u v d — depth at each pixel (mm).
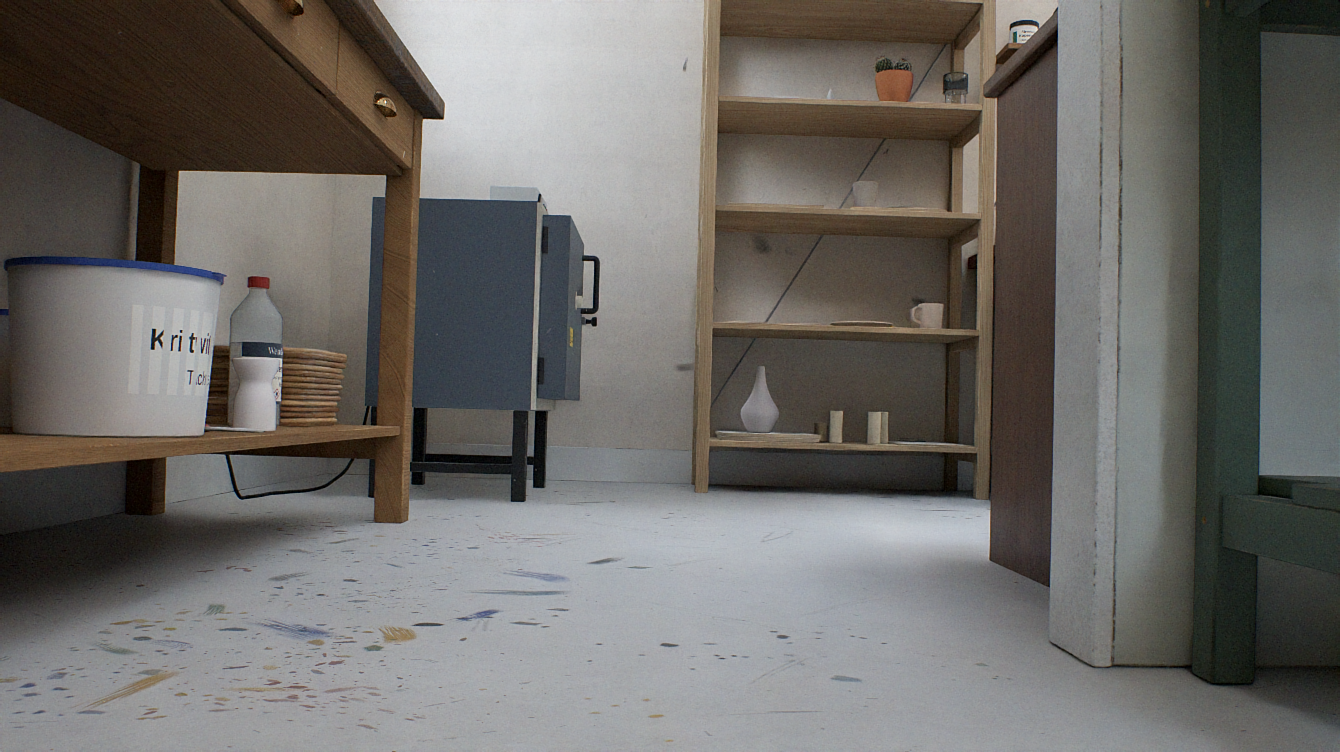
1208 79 1075
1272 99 1124
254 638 1133
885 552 2009
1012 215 1848
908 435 3773
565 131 3788
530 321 2869
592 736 832
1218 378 1046
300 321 3456
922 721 895
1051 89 1670
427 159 3779
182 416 1285
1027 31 3676
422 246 2871
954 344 3687
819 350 3777
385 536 2039
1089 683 1036
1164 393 1113
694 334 3773
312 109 1773
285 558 1714
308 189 3493
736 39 3806
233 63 1534
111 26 1384
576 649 1133
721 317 3776
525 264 2873
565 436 3757
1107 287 1111
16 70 1578
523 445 2864
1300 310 1117
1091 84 1142
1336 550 857
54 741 768
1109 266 1112
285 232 3292
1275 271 1118
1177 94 1122
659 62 3800
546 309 2883
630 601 1427
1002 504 1860
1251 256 1048
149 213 2272
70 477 2073
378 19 1807
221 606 1299
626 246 3779
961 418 3777
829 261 3787
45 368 1209
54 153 2010
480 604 1373
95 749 755
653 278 3777
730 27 3710
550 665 1059
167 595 1358
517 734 831
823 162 3797
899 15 3547
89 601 1298
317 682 964
